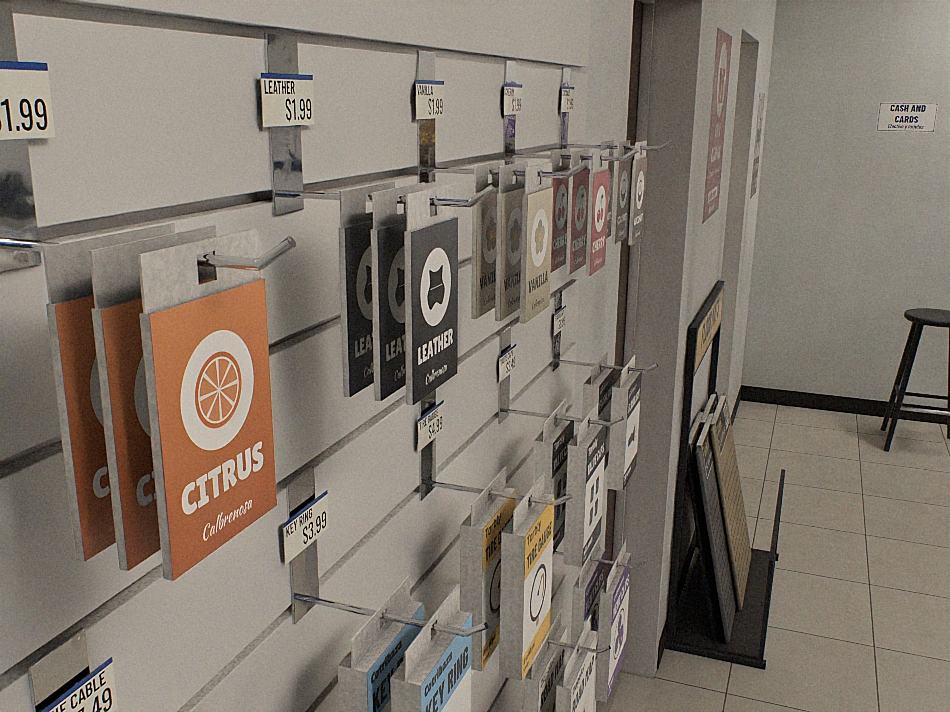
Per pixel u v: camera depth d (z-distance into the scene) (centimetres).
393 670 66.8
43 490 43.7
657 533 288.9
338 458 71.8
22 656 43.6
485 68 93.1
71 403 36.2
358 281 58.1
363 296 59.0
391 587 84.3
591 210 96.9
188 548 37.1
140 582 52.2
